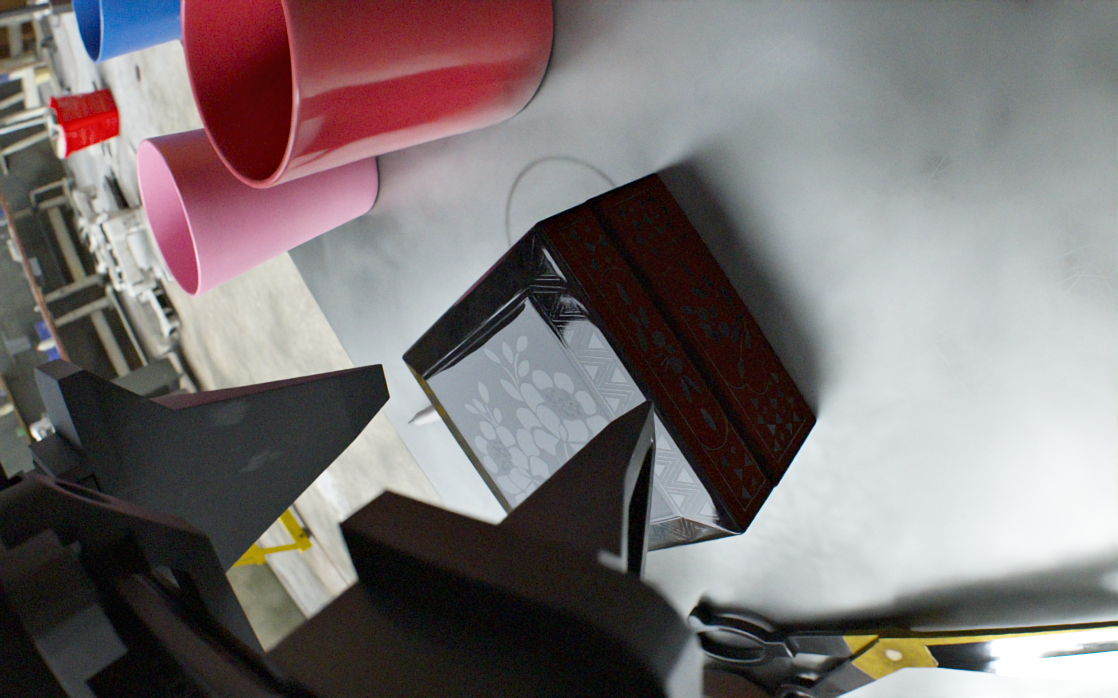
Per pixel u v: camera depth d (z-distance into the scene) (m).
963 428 0.163
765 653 0.243
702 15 0.163
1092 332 0.130
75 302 4.940
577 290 0.154
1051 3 0.108
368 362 0.374
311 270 0.376
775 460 0.172
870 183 0.154
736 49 0.162
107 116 2.928
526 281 0.160
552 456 0.183
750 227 0.183
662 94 0.182
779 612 0.241
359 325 0.362
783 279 0.183
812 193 0.166
